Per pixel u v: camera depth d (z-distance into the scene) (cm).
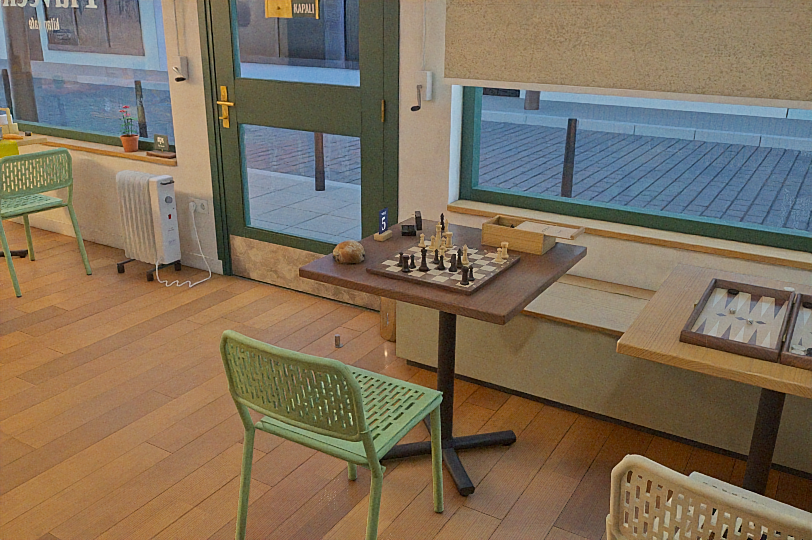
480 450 267.2
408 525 228.4
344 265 230.9
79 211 493.0
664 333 185.3
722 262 287.1
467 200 349.1
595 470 256.4
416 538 222.8
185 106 413.3
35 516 230.5
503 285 215.8
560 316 277.7
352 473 247.9
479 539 222.7
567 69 292.1
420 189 349.0
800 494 245.0
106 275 433.5
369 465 180.0
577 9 283.4
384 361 332.9
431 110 333.7
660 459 263.1
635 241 302.5
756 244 289.3
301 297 404.3
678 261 295.8
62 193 497.0
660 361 176.2
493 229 248.5
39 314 378.7
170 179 412.9
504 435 268.5
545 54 294.9
